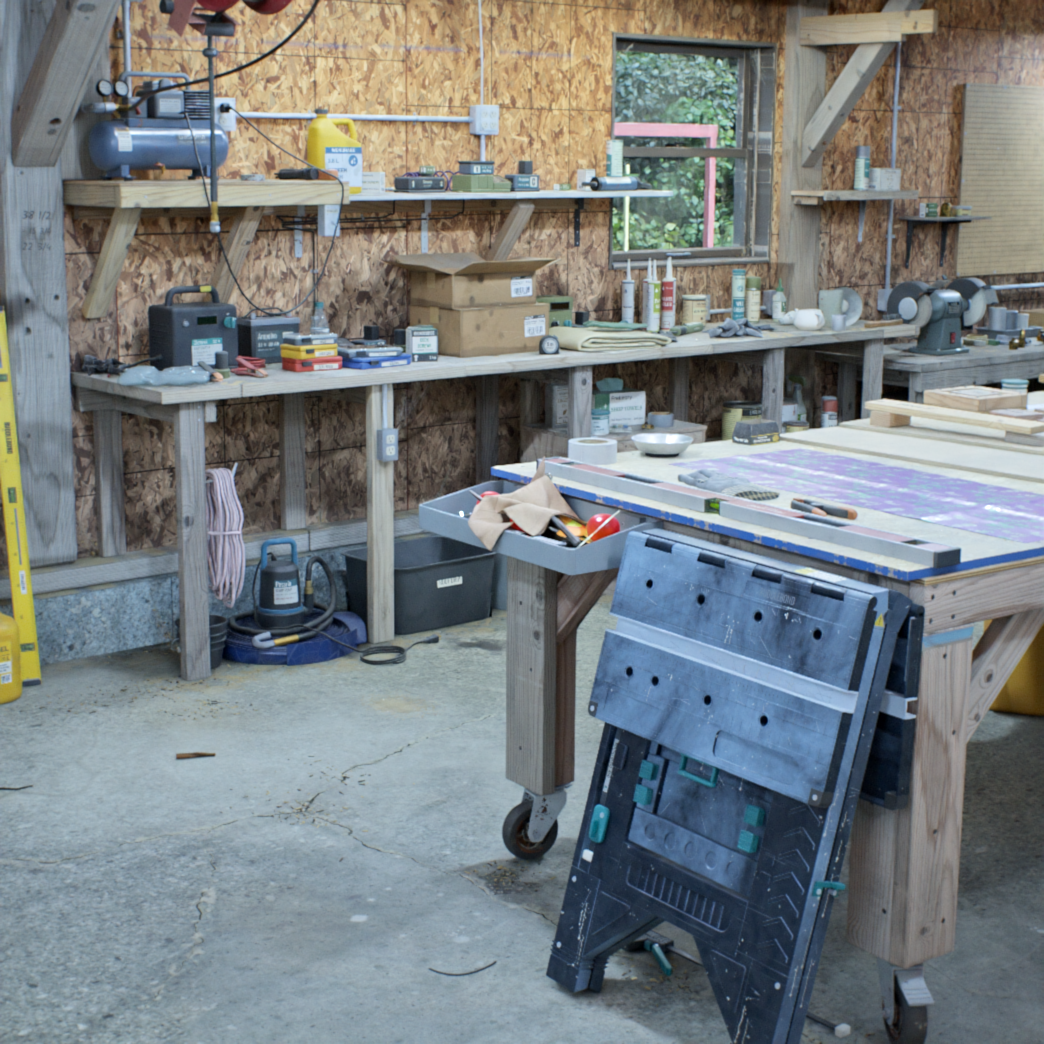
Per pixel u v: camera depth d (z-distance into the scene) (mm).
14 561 5854
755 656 3406
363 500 6989
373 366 6278
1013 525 3676
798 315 7760
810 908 3278
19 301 5897
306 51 6516
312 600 6375
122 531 6294
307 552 6758
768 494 3931
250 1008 3677
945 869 3467
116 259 5953
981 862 4468
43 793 4885
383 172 6655
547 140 7301
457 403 7213
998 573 3414
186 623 5883
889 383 8372
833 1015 3670
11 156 5803
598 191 7214
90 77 5646
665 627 3611
